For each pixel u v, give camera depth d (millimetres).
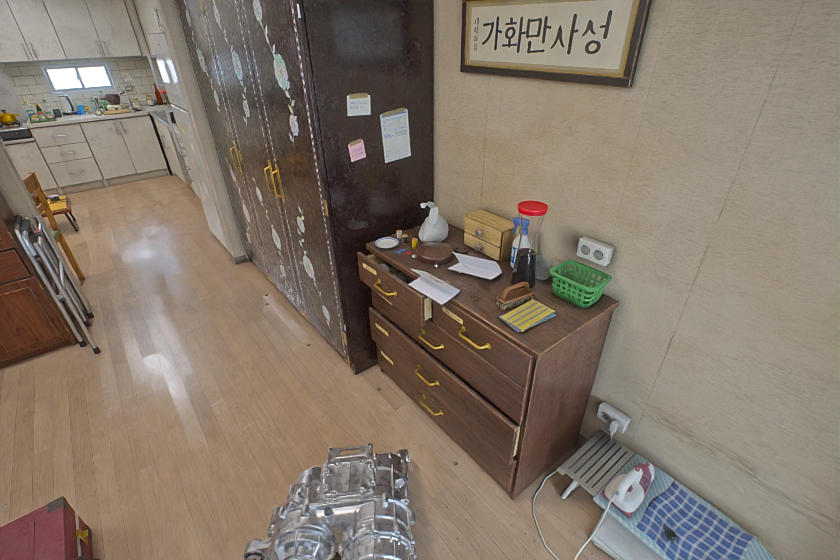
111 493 1796
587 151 1428
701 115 1132
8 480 1859
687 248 1278
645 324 1478
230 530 1652
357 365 2353
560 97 1438
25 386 2357
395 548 1343
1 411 2203
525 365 1338
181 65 2758
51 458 1951
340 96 1653
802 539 1304
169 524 1677
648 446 1650
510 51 1516
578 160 1466
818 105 948
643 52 1191
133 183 5533
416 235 2037
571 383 1591
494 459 1694
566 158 1501
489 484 1794
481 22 1572
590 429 1871
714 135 1124
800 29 929
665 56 1151
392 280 1746
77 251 3821
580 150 1447
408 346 1908
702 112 1128
